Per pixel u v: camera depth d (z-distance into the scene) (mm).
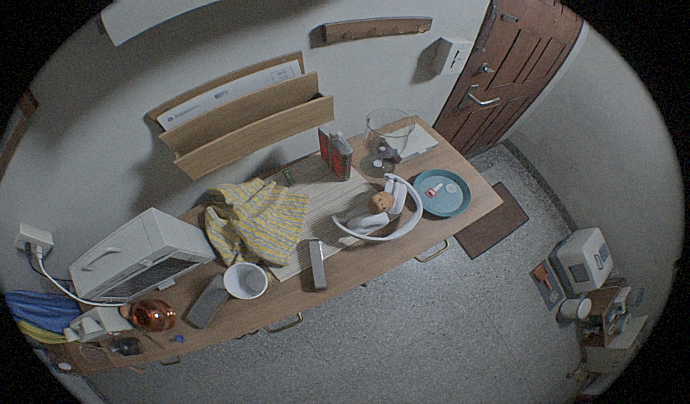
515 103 982
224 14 181
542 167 1550
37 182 197
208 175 525
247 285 510
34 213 228
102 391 926
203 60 249
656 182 503
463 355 1288
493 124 1166
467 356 1283
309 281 520
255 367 1281
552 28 325
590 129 923
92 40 84
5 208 127
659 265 510
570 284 1293
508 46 452
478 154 1728
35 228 245
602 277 1047
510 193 1653
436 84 575
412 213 567
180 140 325
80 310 569
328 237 547
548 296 1384
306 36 286
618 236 1026
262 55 292
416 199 523
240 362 1290
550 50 502
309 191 581
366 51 369
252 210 531
